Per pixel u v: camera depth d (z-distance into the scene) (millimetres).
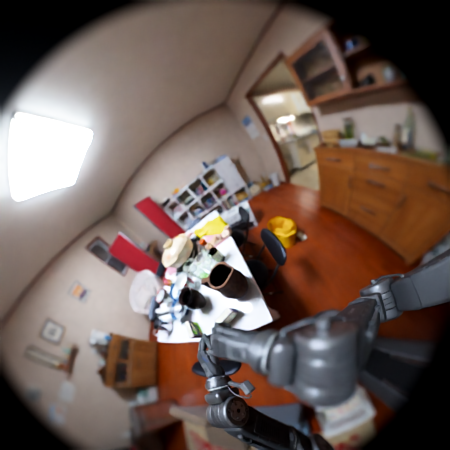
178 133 1355
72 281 589
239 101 787
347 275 413
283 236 902
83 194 626
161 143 1402
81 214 788
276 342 64
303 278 728
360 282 285
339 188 507
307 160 1467
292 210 1290
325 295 493
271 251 533
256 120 1003
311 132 1011
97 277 1078
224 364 253
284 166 1518
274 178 1839
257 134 1314
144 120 568
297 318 552
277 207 1545
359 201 332
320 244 762
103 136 332
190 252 709
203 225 1140
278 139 1590
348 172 313
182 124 1200
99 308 829
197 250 779
